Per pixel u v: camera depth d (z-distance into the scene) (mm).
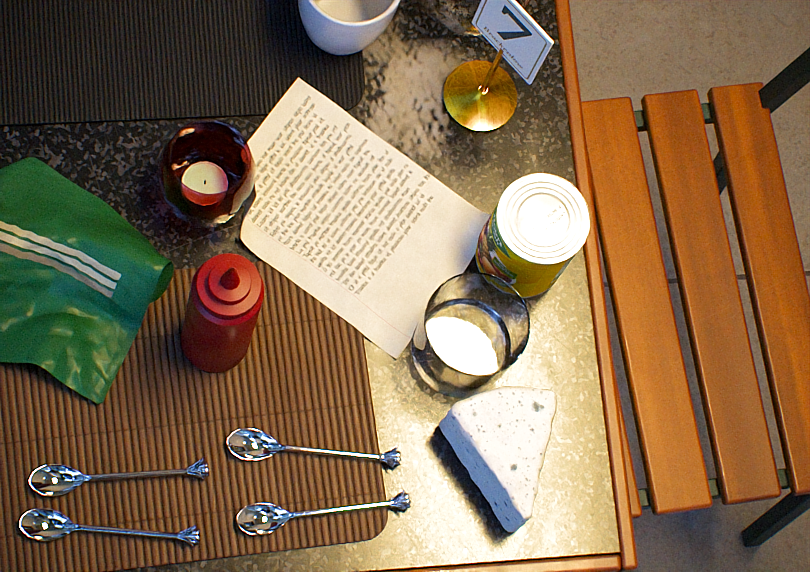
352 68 1953
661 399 2227
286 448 1847
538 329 1918
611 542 1877
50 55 1918
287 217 1913
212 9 1950
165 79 1927
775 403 2246
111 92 1917
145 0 1943
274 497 1844
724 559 2665
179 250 1893
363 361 1886
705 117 2333
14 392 1838
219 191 1889
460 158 1950
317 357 1881
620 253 2262
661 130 2304
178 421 1850
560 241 1835
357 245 1915
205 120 1927
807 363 2258
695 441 2220
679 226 2279
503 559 1861
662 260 2267
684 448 2217
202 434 1850
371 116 1949
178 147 1917
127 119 1912
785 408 2242
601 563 1872
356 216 1922
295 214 1915
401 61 1966
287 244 1906
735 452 2223
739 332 2257
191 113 1922
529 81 1857
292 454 1856
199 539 1826
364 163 1935
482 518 1867
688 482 2208
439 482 1871
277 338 1881
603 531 1879
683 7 2850
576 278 1935
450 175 1945
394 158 1940
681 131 2307
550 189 1846
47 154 1899
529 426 1823
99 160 1904
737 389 2241
